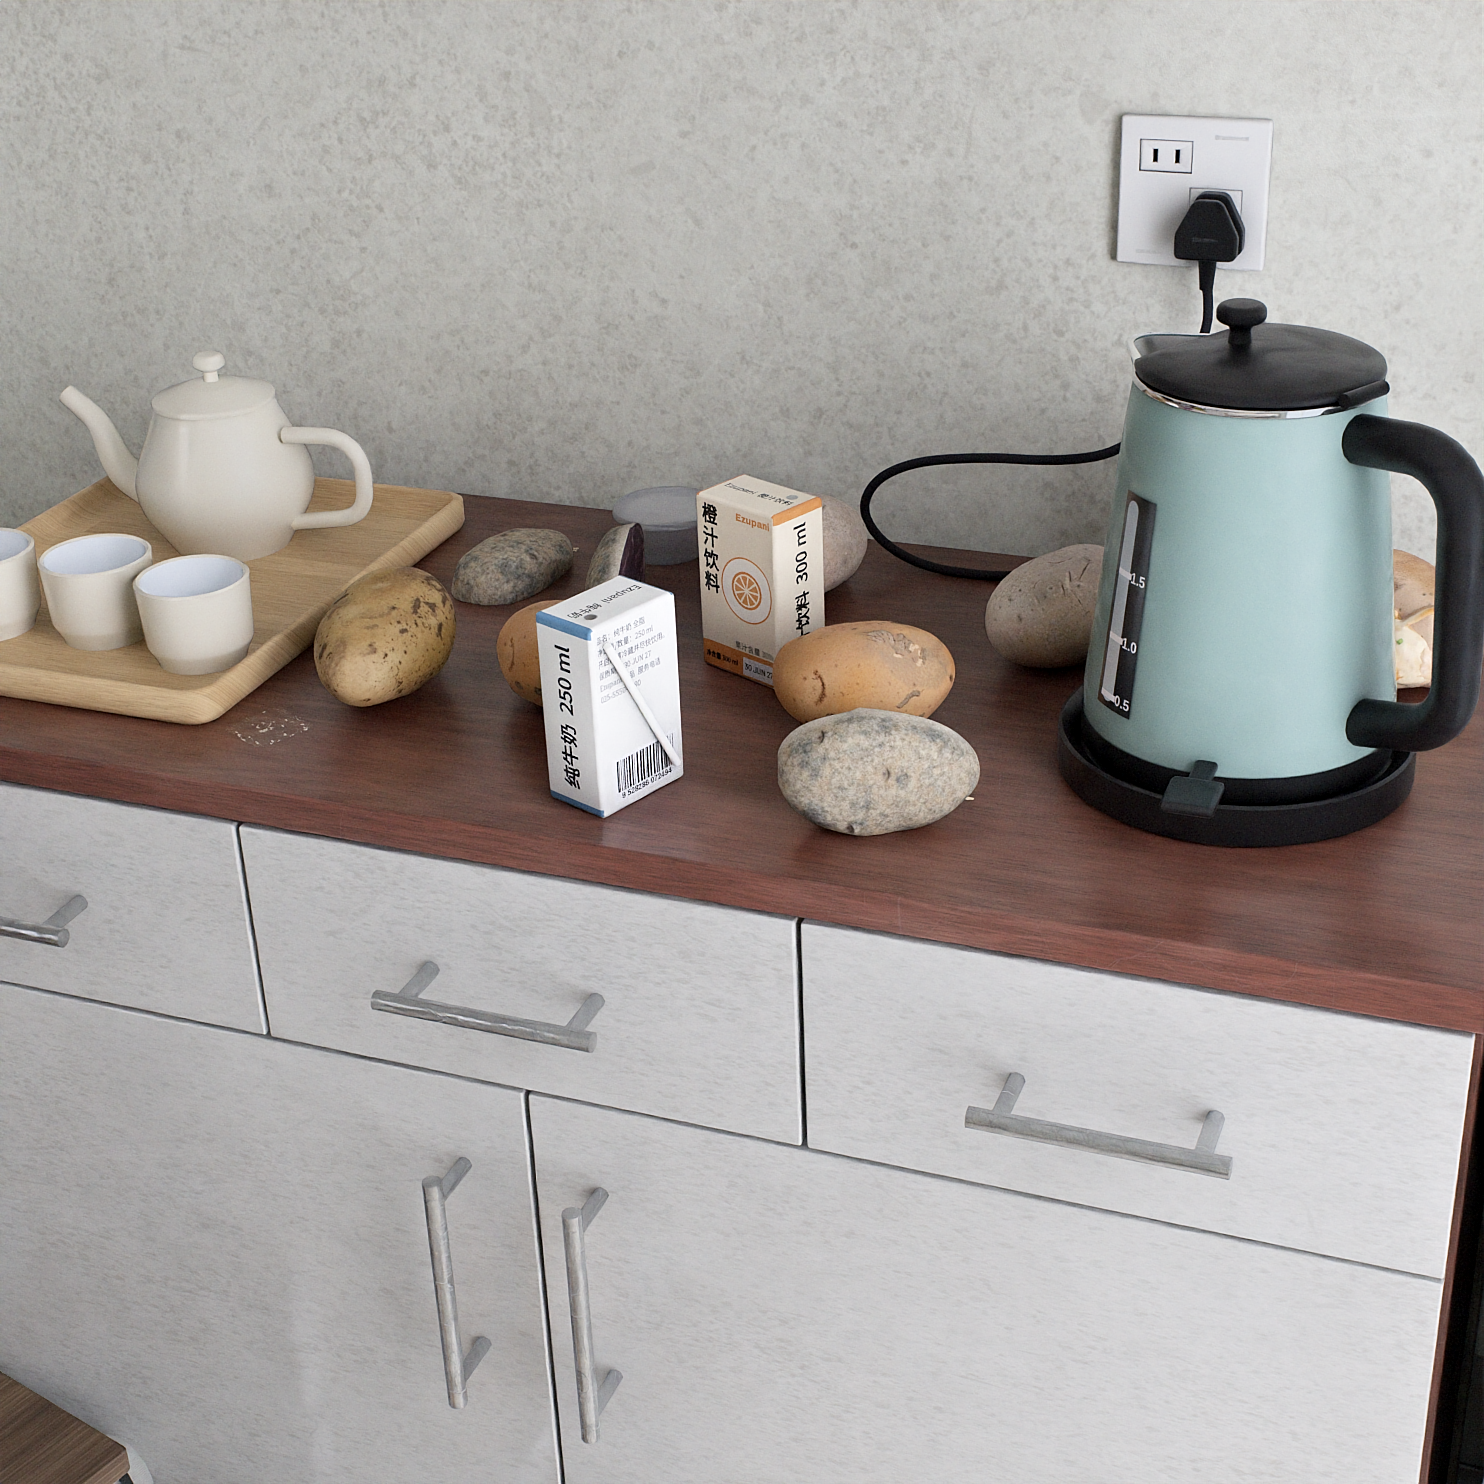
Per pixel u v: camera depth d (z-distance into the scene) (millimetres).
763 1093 1193
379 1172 1323
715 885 1146
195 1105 1355
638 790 1199
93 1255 1450
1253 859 1126
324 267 1593
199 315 1649
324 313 1610
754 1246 1242
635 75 1449
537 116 1485
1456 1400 1607
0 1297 1504
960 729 1261
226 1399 1464
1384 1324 1114
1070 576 1292
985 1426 1237
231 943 1287
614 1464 1358
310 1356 1416
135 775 1258
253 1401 1455
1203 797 1098
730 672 1335
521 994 1224
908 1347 1233
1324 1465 1165
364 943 1250
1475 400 1346
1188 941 1063
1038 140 1373
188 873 1275
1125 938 1072
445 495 1547
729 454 1541
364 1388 1411
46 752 1278
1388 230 1322
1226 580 1097
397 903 1228
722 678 1329
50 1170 1430
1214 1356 1160
